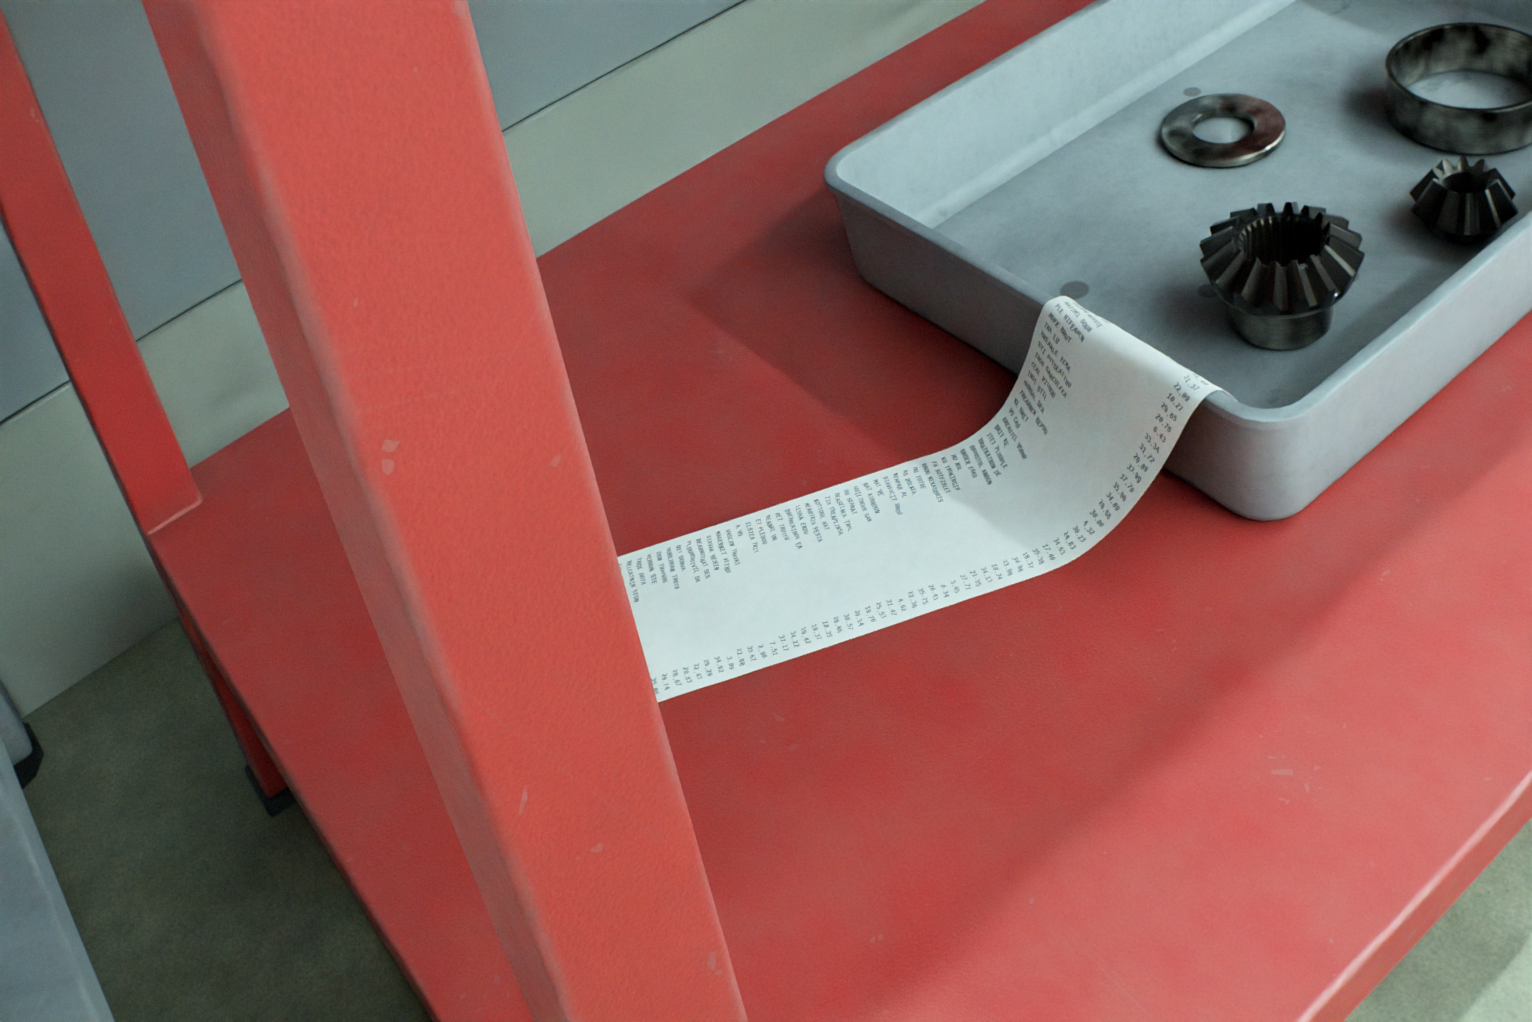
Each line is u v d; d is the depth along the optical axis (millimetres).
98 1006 555
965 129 755
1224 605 555
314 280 182
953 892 493
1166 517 592
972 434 647
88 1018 536
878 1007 469
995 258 727
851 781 533
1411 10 823
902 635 576
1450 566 546
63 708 899
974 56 877
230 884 779
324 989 723
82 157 802
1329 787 492
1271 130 752
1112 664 546
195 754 850
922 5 1097
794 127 857
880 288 722
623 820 245
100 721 884
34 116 612
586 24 950
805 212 793
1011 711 540
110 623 910
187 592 674
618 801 243
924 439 651
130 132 813
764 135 857
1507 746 488
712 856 521
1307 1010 440
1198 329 662
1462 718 499
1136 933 470
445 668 214
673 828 253
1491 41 756
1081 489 595
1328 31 822
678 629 599
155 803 829
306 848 787
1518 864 646
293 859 783
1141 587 569
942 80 864
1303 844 479
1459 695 506
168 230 845
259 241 185
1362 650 528
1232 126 771
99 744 871
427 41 179
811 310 731
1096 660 549
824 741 547
